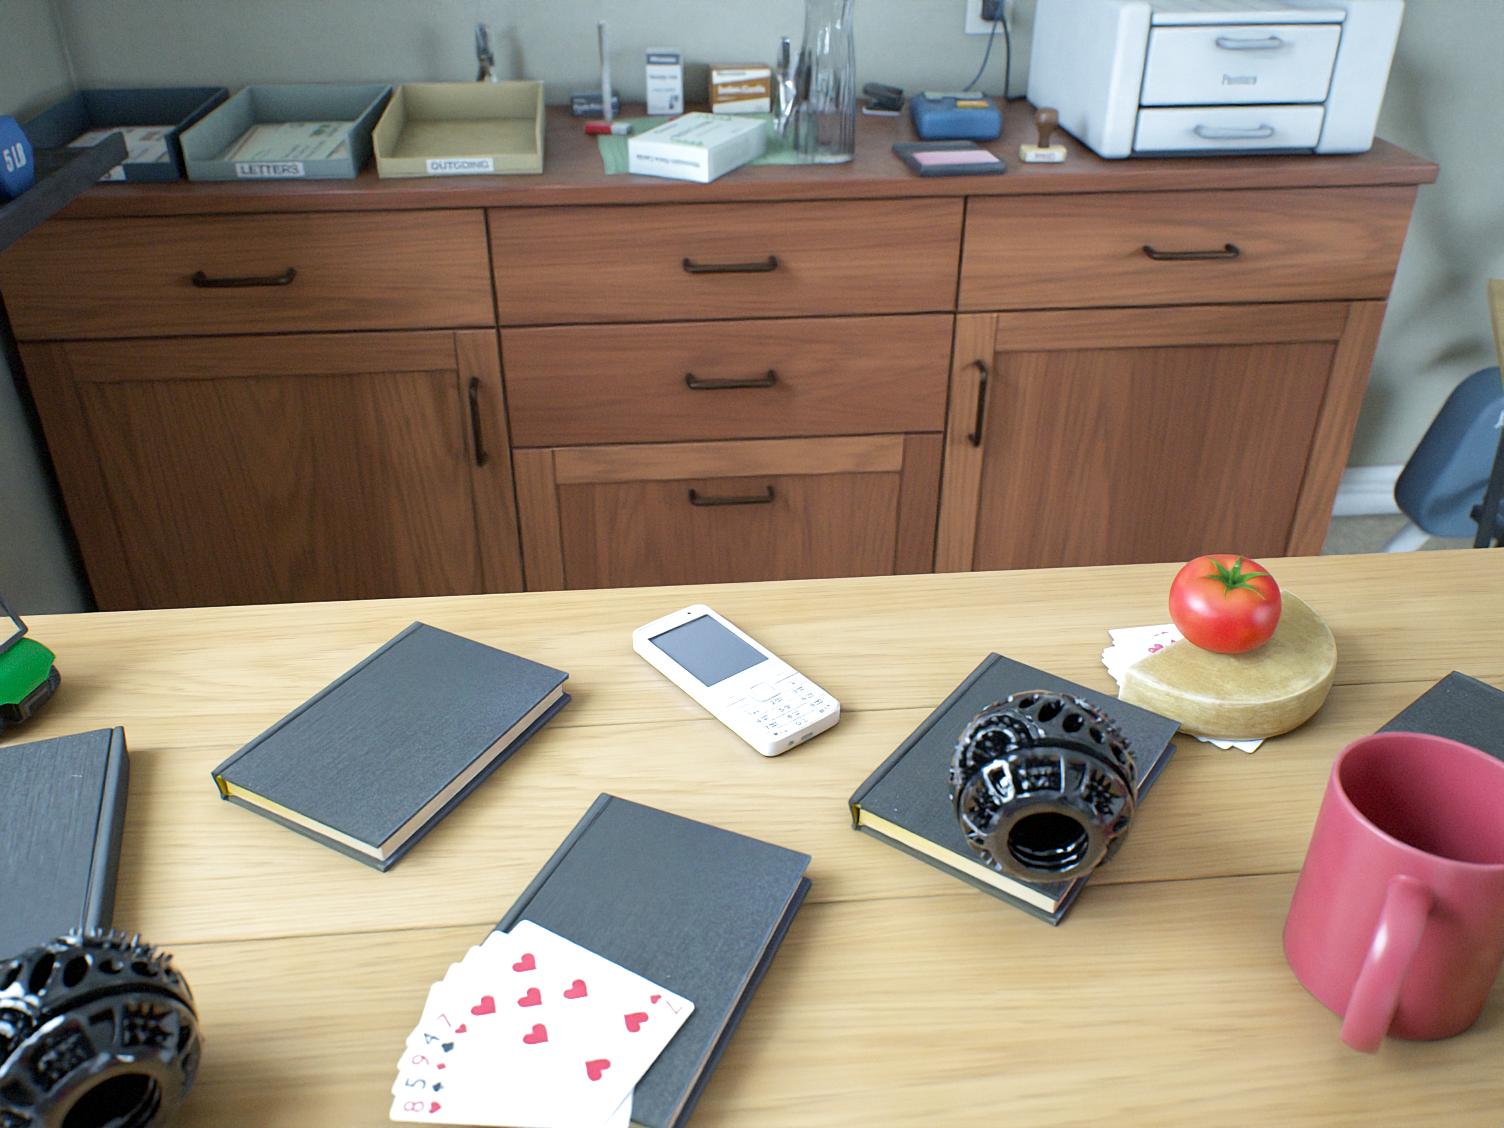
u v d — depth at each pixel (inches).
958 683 28.96
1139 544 75.23
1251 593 26.78
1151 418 71.03
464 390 66.44
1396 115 81.56
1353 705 28.25
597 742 27.18
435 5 73.54
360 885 23.64
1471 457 78.45
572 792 25.82
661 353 66.33
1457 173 83.86
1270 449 72.70
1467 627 30.87
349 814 24.25
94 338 63.87
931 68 77.65
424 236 62.21
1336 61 63.07
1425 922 18.65
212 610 31.56
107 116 70.57
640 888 22.62
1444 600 31.90
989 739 22.03
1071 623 31.03
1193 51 62.05
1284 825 24.98
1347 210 65.55
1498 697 27.33
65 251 61.12
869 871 23.93
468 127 70.60
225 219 60.99
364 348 64.83
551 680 27.89
